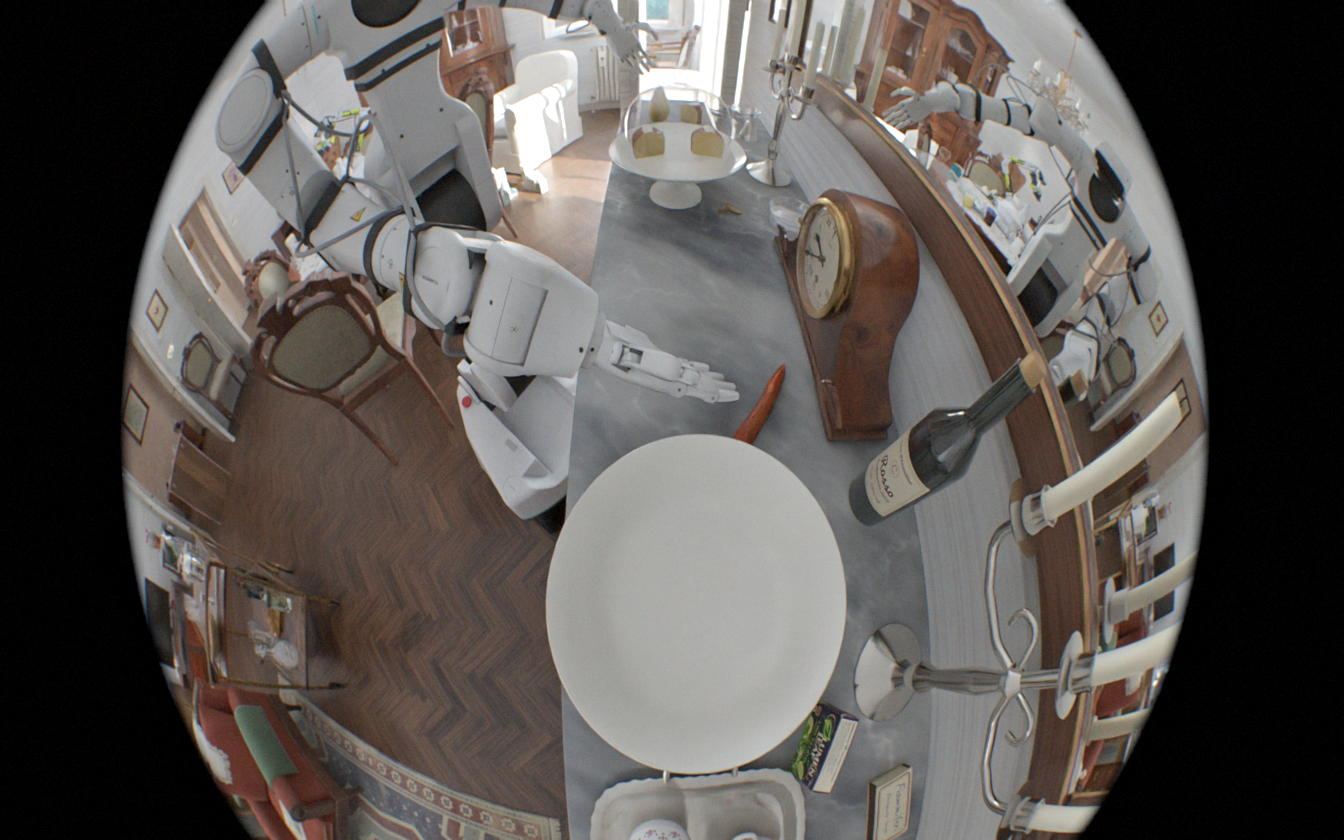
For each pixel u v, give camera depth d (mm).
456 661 1054
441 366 1605
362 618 1053
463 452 1416
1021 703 113
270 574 771
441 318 253
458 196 452
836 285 376
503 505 1330
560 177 2365
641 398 482
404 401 1516
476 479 1369
